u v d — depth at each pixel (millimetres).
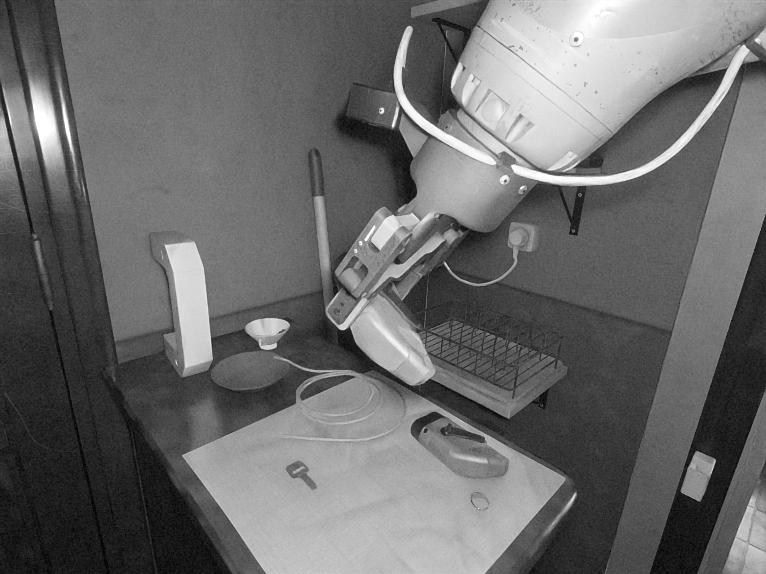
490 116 233
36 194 610
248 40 763
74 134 610
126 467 786
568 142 230
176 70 696
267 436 560
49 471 717
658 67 204
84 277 668
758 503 1698
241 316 894
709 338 822
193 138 740
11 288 621
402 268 293
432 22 1010
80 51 607
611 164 888
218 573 532
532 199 1025
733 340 779
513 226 1038
